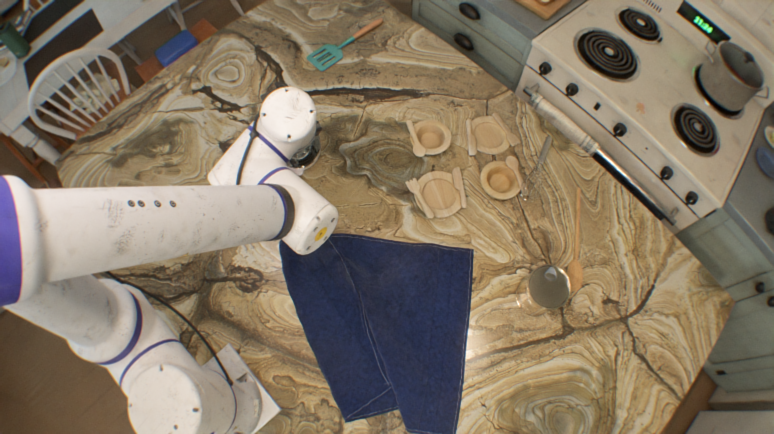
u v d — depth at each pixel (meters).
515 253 1.005
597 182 1.082
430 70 1.231
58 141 1.787
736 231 0.998
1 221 0.217
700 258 1.205
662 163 1.051
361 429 0.847
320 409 0.864
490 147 1.117
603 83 1.083
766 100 1.052
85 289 0.497
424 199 1.055
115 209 0.335
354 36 1.268
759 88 0.928
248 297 0.963
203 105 1.191
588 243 1.013
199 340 0.919
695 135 1.057
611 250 1.005
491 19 1.314
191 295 0.962
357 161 1.105
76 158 1.128
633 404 0.850
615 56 1.127
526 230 1.028
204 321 0.937
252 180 0.656
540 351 0.911
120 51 2.404
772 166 0.977
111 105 1.619
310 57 1.248
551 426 0.841
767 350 1.110
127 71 2.319
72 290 0.463
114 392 1.566
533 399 0.868
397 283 0.947
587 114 1.182
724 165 0.983
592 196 1.065
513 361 0.903
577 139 1.204
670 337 0.910
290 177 0.667
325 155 1.113
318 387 0.883
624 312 0.941
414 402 0.854
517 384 0.882
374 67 1.236
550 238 1.019
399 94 1.194
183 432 0.577
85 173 1.105
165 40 2.416
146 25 2.497
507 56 1.375
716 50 0.984
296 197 0.632
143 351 0.640
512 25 1.203
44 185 1.562
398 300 0.939
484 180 1.050
